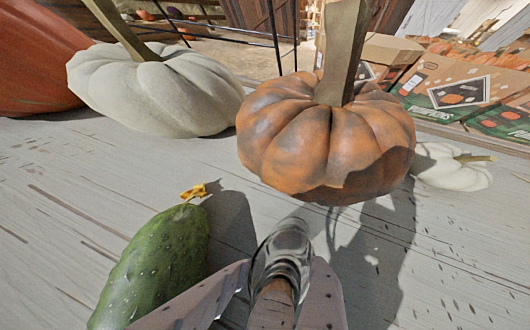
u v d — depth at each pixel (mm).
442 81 1026
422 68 1079
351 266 110
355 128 51
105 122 192
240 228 121
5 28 130
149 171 148
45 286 88
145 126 124
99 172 142
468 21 4814
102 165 148
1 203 115
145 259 75
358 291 101
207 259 104
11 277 89
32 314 80
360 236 126
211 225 120
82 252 100
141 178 142
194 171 154
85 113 200
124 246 105
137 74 103
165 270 76
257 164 69
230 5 3586
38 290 86
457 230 138
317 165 52
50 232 106
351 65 58
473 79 951
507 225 147
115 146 166
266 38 4018
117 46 120
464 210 154
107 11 97
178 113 124
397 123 58
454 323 95
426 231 134
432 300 101
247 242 114
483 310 100
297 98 72
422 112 1339
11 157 144
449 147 162
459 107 1165
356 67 62
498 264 121
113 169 146
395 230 132
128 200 127
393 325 91
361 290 101
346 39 50
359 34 52
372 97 77
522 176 202
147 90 105
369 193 64
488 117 1285
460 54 1184
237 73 2064
